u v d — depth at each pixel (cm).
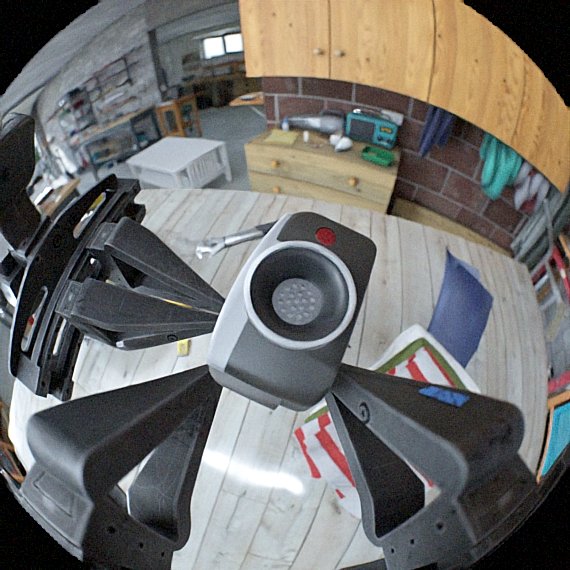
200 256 49.9
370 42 43.4
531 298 38.9
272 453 29.1
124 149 295.6
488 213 96.5
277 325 6.1
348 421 6.4
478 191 91.6
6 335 128.5
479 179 85.8
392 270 46.0
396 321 39.8
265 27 49.6
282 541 19.7
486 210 96.2
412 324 39.2
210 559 16.1
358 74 58.6
